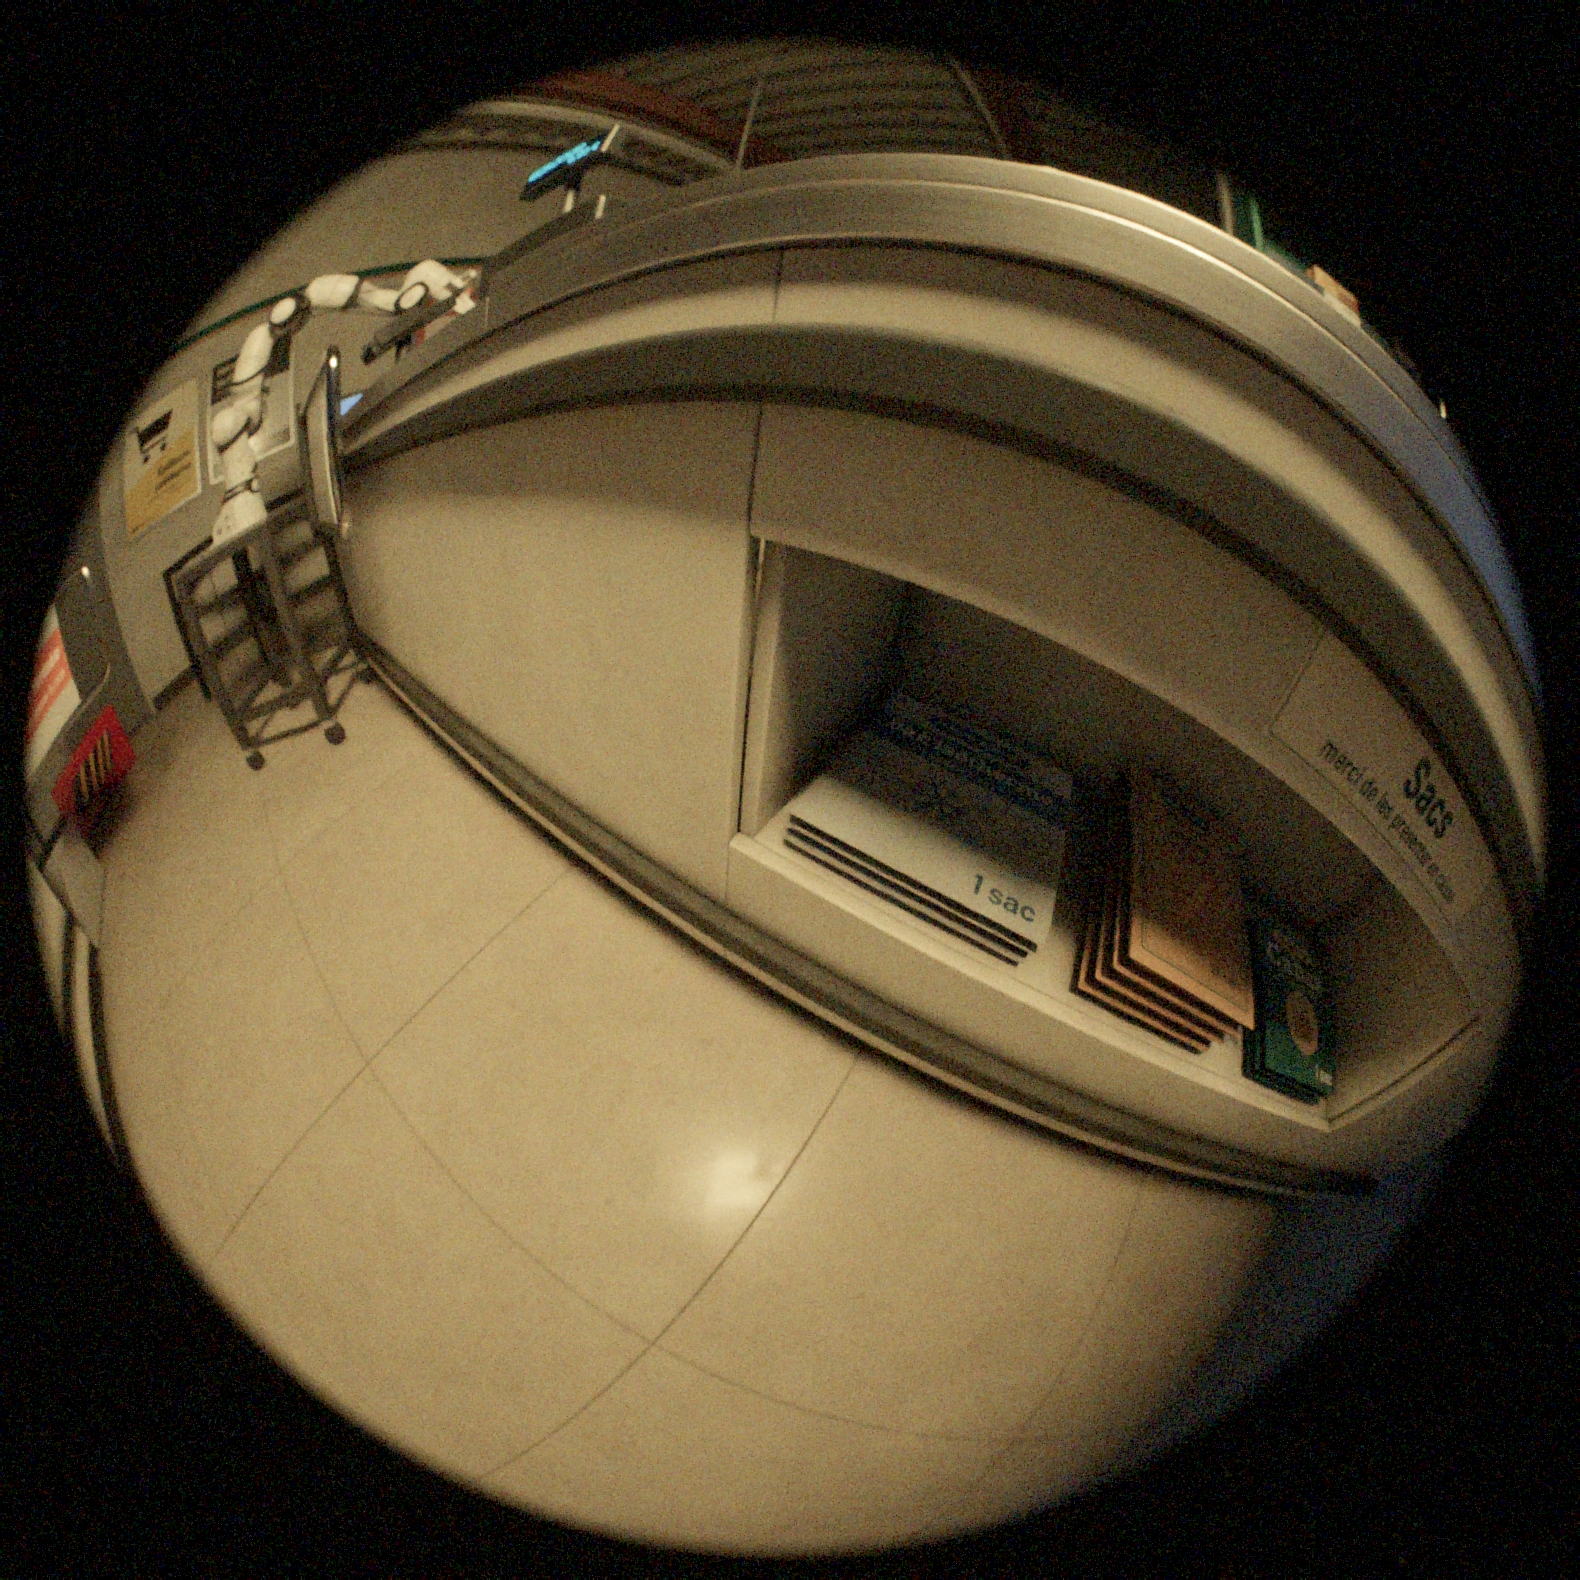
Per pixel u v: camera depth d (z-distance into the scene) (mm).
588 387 193
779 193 87
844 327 126
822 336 132
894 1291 369
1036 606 188
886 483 190
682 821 466
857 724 607
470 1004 588
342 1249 210
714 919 509
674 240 121
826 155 1073
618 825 558
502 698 552
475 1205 371
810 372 146
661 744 409
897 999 452
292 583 1618
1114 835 448
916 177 61
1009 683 537
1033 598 187
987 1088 417
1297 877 391
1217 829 422
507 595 411
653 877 537
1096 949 368
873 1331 321
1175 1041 315
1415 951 157
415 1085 468
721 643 305
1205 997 267
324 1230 216
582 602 355
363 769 892
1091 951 366
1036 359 103
